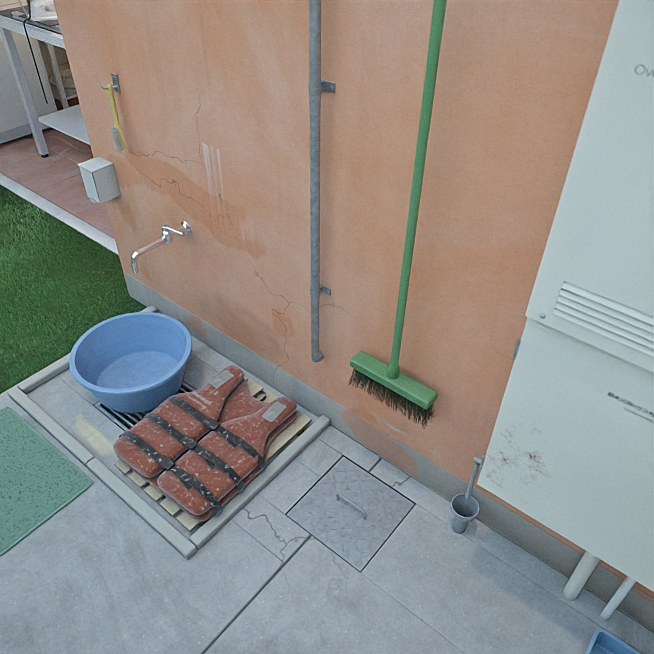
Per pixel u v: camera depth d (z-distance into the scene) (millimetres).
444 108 1234
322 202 1608
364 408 1975
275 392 2275
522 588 1708
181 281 2343
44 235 3100
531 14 1036
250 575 1727
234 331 2274
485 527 1854
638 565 1225
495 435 1303
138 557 1764
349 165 1479
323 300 1822
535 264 1282
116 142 2129
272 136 1603
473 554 1785
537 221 1228
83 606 1653
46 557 1760
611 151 835
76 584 1700
